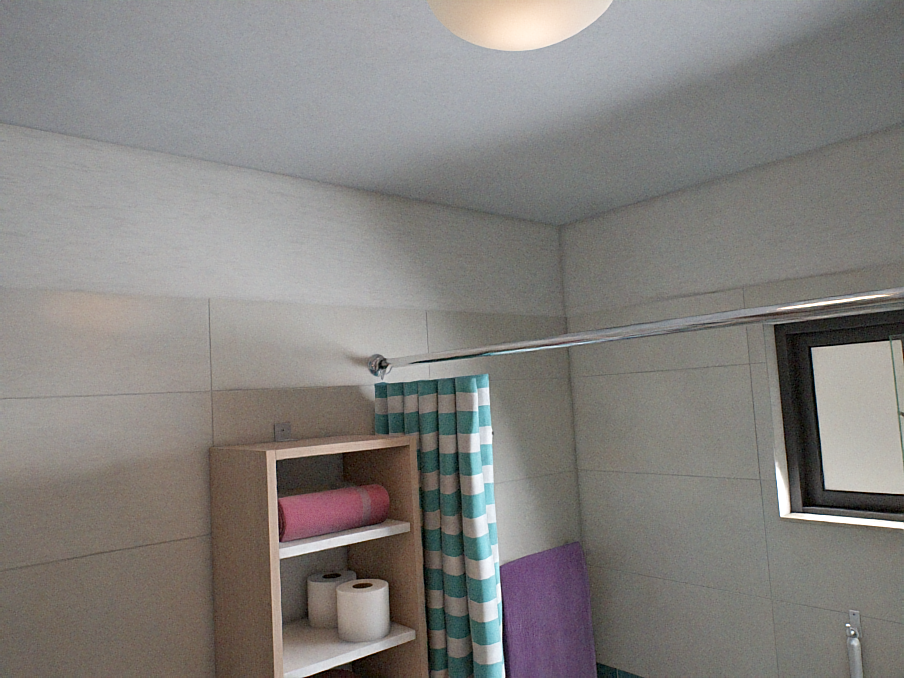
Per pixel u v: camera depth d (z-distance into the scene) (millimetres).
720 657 1816
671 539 1930
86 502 1270
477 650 1366
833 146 1618
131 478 1325
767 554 1724
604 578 2106
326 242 1674
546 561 1914
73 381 1276
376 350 1730
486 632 1364
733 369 1794
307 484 1559
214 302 1467
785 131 1518
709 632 1840
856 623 1561
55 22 942
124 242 1367
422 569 1413
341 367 1658
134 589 1309
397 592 1452
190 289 1444
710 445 1842
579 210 2084
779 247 1713
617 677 2069
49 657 1209
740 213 1791
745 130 1498
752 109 1384
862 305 867
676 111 1372
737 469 1784
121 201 1371
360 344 1700
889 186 1528
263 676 1218
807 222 1662
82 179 1328
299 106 1250
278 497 1390
